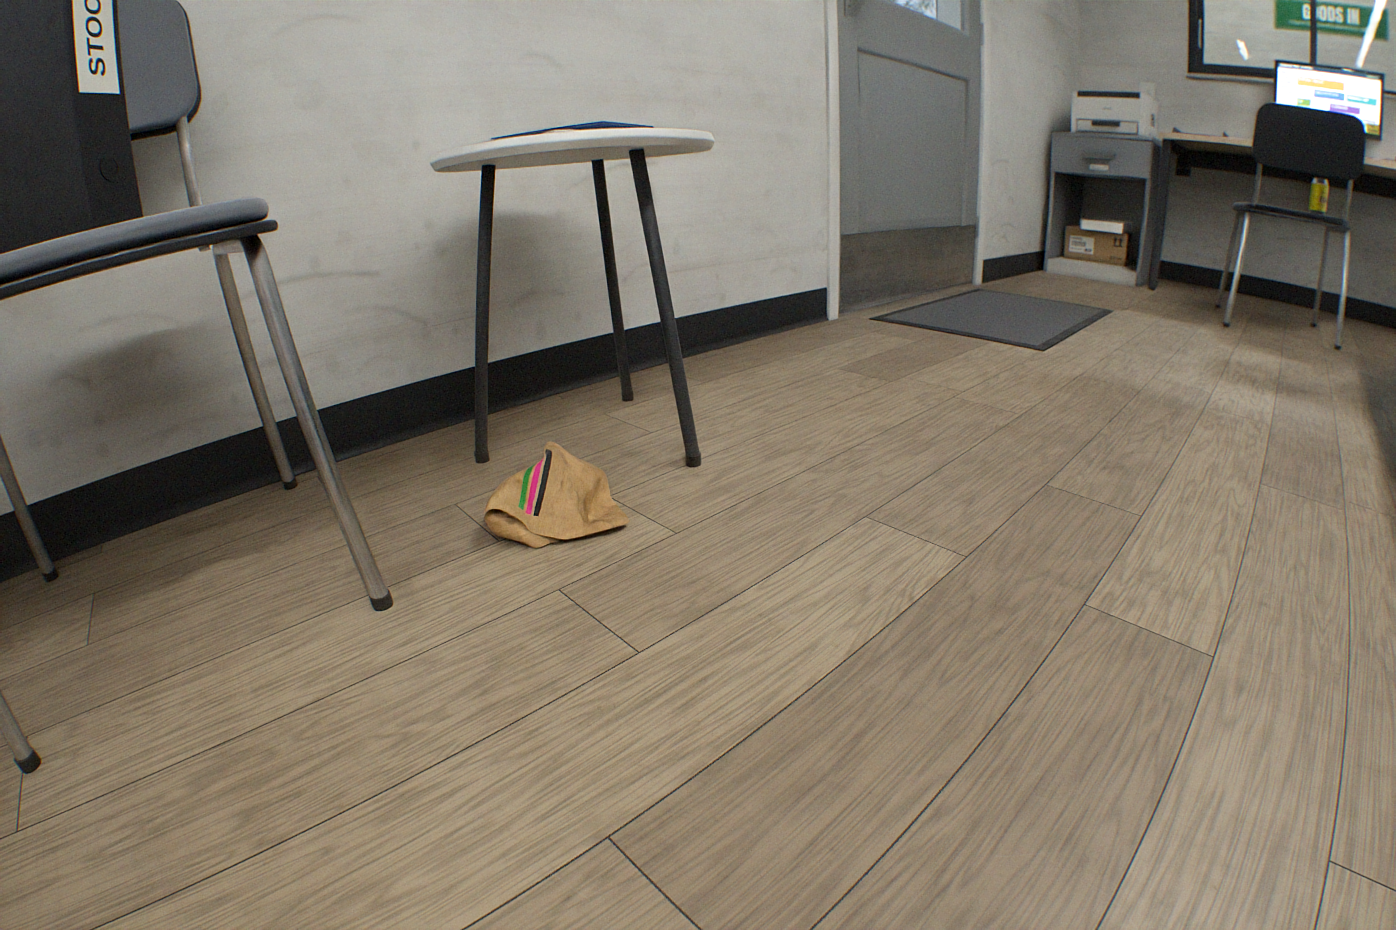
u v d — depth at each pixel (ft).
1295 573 2.076
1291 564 2.135
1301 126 4.950
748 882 1.289
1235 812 1.232
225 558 2.631
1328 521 2.392
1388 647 1.596
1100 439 3.413
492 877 1.306
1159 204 7.999
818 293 6.222
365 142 3.194
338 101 3.012
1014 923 1.117
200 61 2.458
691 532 2.719
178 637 2.089
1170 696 1.635
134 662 1.938
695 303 5.219
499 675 1.951
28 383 2.350
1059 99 9.130
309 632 2.146
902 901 1.209
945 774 1.515
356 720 1.757
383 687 1.894
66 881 1.102
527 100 3.744
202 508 3.123
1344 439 3.255
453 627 2.178
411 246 3.580
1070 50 9.054
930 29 6.284
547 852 1.374
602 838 1.411
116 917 1.055
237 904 1.164
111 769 1.475
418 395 3.891
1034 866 1.234
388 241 3.477
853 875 1.283
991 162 7.976
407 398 3.847
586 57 3.896
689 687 1.883
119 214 1.554
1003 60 7.547
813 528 2.699
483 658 2.026
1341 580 1.983
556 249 4.241
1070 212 10.065
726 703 1.815
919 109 6.562
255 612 2.252
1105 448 3.295
